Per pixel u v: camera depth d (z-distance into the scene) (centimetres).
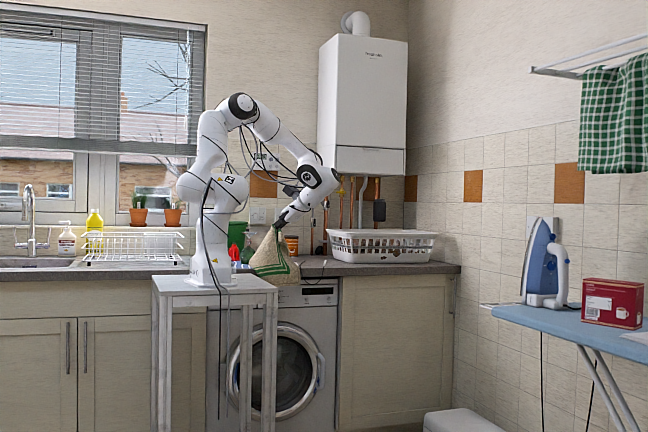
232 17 285.5
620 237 177.4
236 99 200.7
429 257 293.0
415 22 311.3
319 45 301.9
